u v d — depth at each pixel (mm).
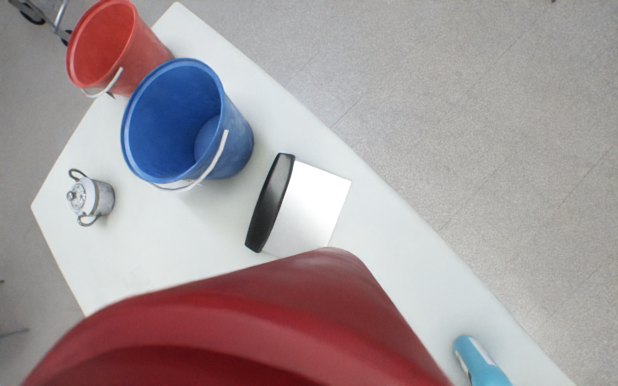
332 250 128
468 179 1100
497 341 399
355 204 461
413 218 440
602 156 967
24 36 1835
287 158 462
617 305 931
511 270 1043
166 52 510
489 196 1078
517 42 1061
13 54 1855
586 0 1003
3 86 1866
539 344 994
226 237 507
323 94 1248
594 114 979
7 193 1790
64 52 1715
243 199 503
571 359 959
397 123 1172
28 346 1664
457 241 1100
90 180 518
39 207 648
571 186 995
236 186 507
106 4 425
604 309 941
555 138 1017
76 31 434
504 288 1045
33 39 1810
